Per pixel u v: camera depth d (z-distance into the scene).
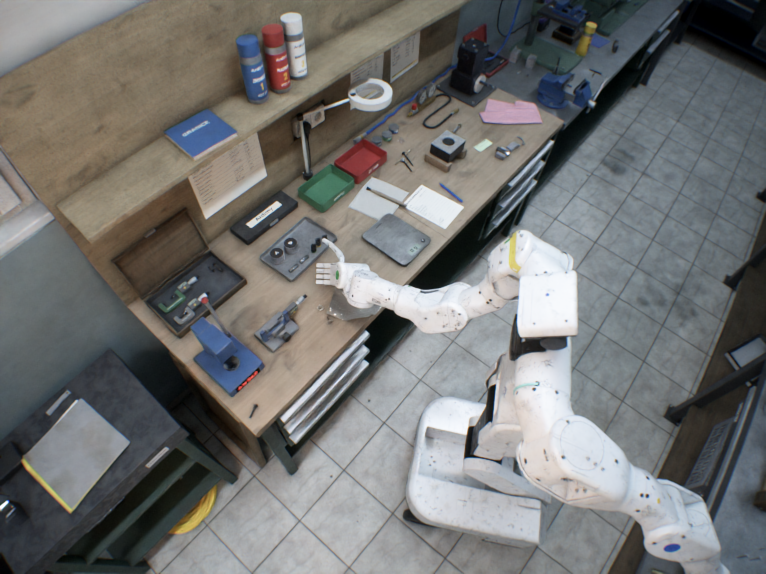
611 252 2.905
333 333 1.550
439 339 2.541
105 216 1.140
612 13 2.857
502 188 2.077
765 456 1.332
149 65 1.148
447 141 1.963
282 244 1.749
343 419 2.287
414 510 1.786
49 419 1.358
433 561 1.947
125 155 1.249
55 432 1.330
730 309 2.458
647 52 3.265
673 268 2.848
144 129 1.250
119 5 1.024
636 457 2.201
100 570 1.515
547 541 1.993
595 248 2.919
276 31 1.270
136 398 1.409
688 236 3.001
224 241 1.754
